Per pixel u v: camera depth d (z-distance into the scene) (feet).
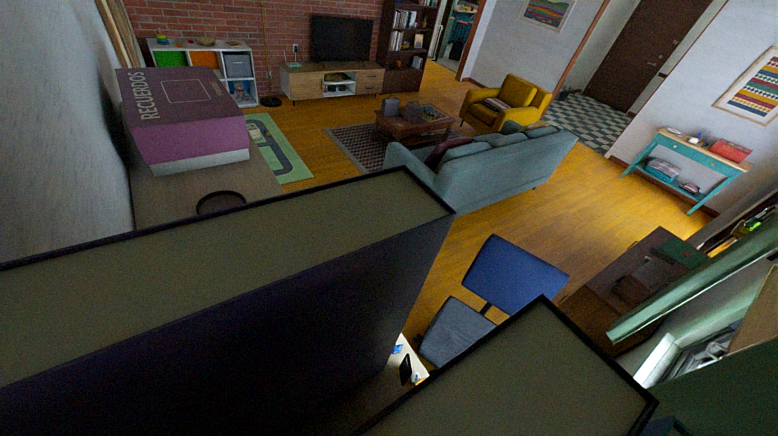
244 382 0.612
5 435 0.351
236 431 0.778
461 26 29.321
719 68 12.071
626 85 22.069
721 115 12.371
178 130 1.802
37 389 0.332
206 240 0.496
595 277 6.081
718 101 12.282
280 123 13.111
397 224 0.599
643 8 20.219
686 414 1.227
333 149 12.296
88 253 0.445
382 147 13.046
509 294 5.195
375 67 15.675
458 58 25.504
